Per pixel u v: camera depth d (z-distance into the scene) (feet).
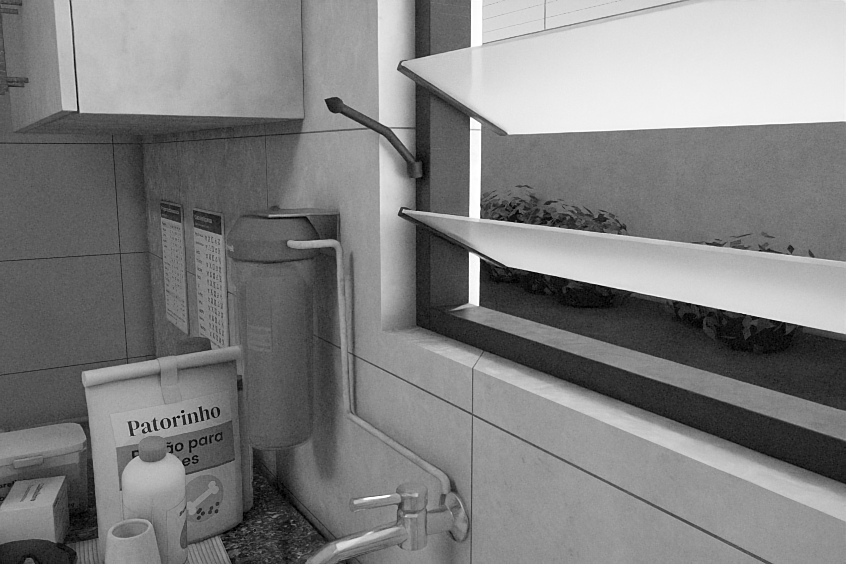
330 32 3.282
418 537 2.592
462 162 3.067
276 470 4.399
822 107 1.908
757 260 1.631
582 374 2.334
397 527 2.578
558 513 2.234
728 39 1.774
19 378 6.576
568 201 29.132
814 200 20.712
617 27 1.921
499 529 2.503
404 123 3.034
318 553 2.450
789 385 16.422
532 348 2.534
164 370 3.527
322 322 3.630
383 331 3.094
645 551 1.947
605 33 1.975
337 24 3.216
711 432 1.938
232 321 4.897
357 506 2.483
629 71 2.132
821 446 1.685
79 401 6.859
